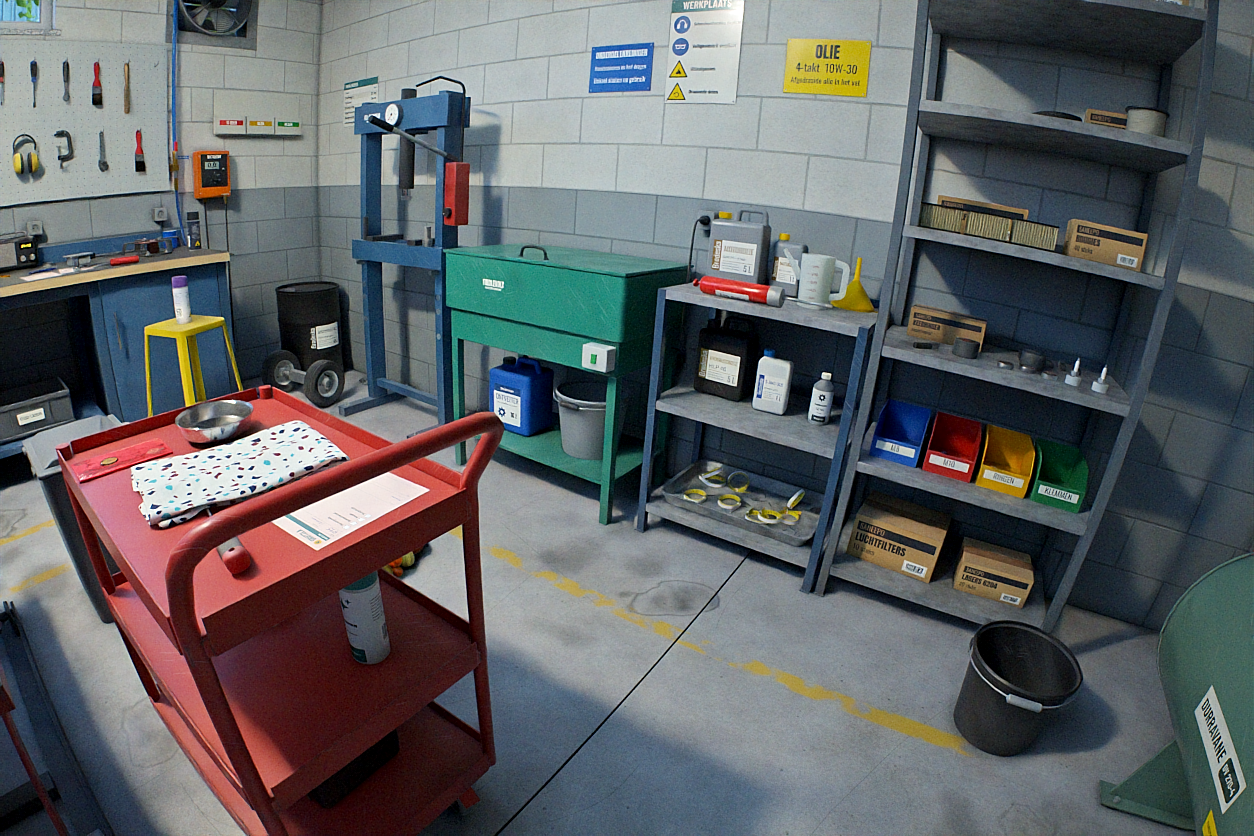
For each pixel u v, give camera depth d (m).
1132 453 1.633
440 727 1.130
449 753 1.071
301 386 3.413
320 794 0.881
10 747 0.936
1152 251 1.454
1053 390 1.378
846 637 1.716
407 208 3.103
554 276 2.037
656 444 2.567
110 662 1.267
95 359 2.382
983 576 1.701
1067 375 1.427
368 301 2.977
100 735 1.055
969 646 1.341
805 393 2.212
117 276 2.074
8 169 1.944
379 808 0.928
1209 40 0.926
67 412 2.129
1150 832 0.982
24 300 1.783
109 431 0.900
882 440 1.750
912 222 1.818
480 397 3.175
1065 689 1.236
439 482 0.904
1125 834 0.992
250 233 3.215
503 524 2.200
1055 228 1.339
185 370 2.097
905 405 1.906
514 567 1.955
